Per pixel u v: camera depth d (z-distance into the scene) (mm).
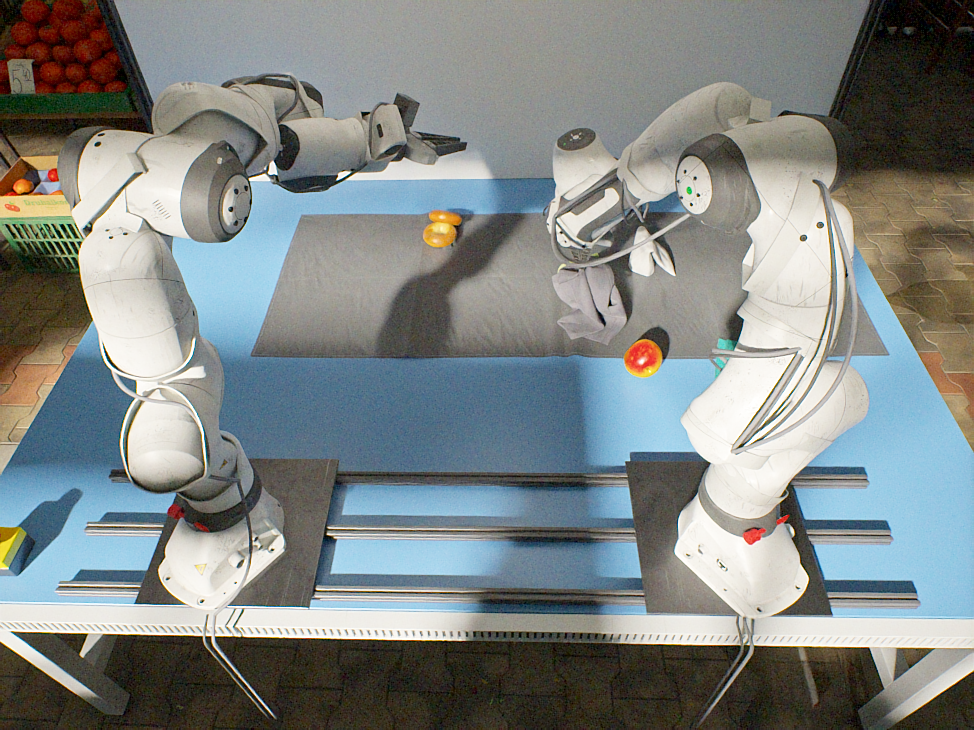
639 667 1724
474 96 1822
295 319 1612
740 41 1696
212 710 1682
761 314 815
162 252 768
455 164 1974
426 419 1395
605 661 1735
